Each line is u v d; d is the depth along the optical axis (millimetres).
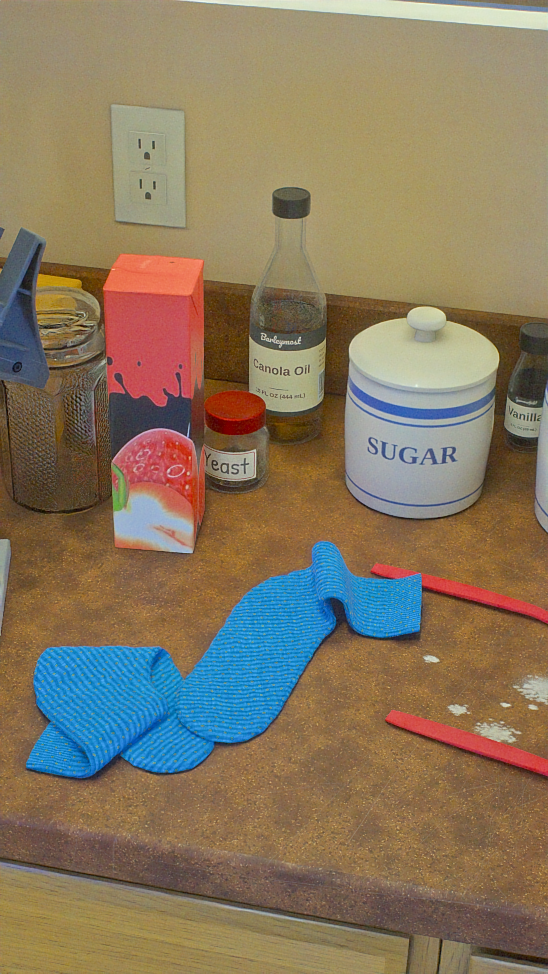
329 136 1375
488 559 1258
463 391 1245
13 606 1192
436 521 1304
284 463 1380
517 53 1299
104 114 1412
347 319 1442
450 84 1326
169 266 1171
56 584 1218
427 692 1114
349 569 1242
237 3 1074
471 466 1291
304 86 1356
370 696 1109
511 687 1120
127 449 1209
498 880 960
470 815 1008
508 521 1306
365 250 1424
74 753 1045
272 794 1022
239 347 1484
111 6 1357
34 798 1014
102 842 990
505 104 1324
